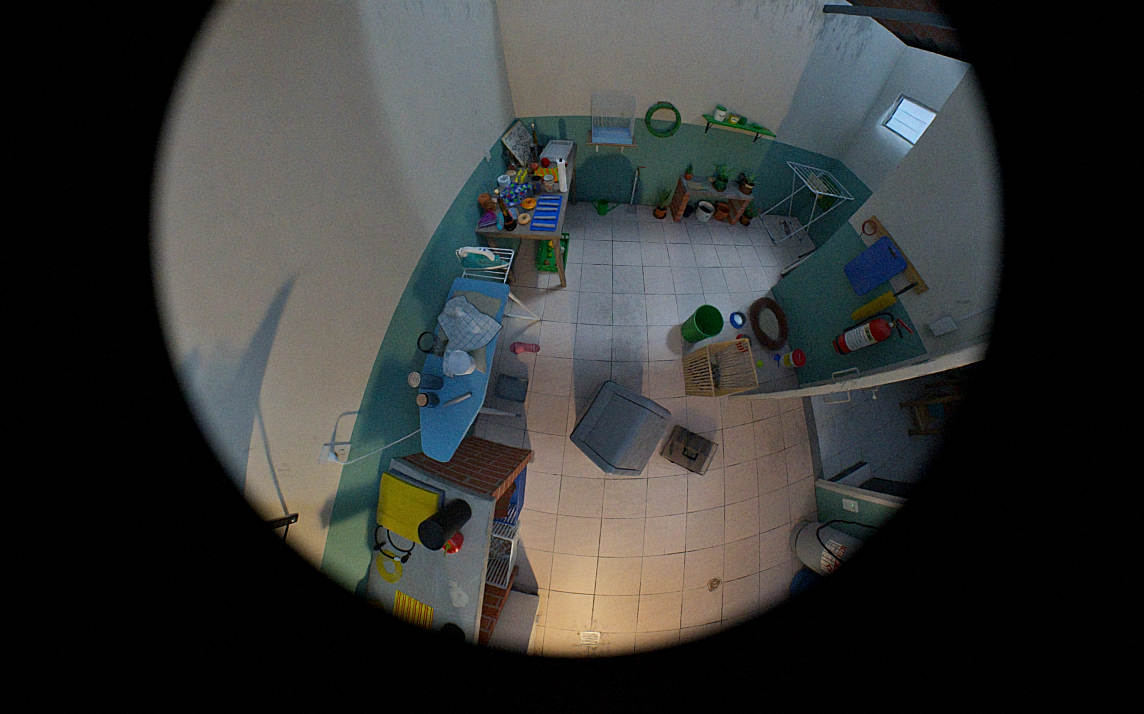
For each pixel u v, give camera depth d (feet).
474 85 3.742
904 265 1.532
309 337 1.043
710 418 3.619
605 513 2.409
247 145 0.547
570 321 5.653
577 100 5.728
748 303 5.523
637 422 2.043
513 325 5.579
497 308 3.118
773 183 6.824
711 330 4.718
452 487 1.399
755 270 6.269
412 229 2.645
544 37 4.381
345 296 1.527
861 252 2.604
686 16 3.549
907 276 1.485
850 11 1.559
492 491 1.588
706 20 3.501
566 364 4.878
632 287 6.260
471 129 3.957
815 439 2.436
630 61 4.707
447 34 2.536
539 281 6.501
